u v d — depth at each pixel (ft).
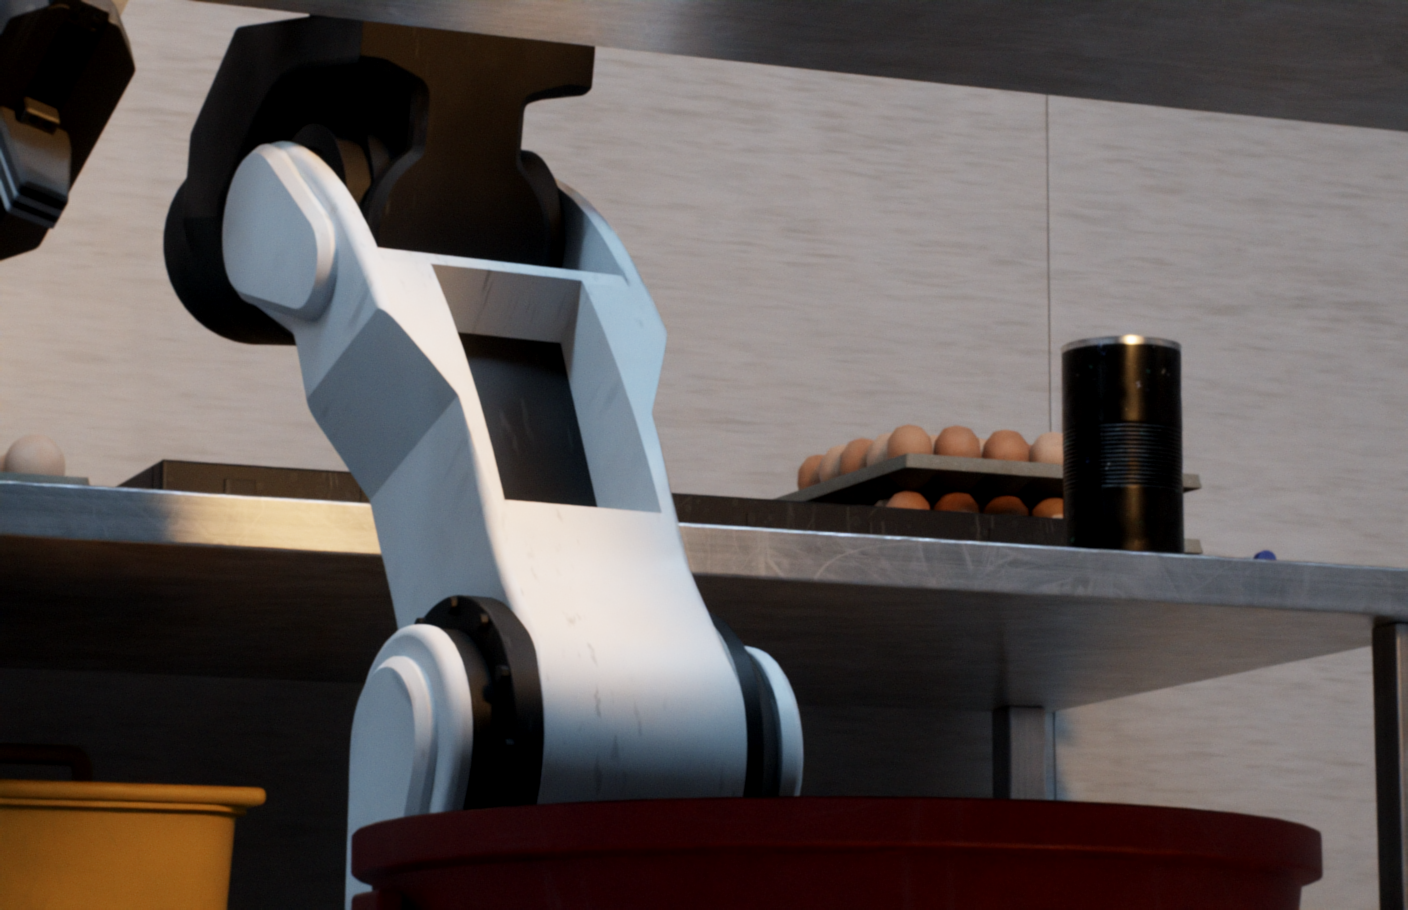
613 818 3.619
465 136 6.888
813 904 3.585
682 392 13.389
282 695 12.729
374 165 6.900
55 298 12.649
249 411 12.827
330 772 12.750
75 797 10.471
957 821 3.580
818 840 3.569
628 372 6.659
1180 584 10.712
